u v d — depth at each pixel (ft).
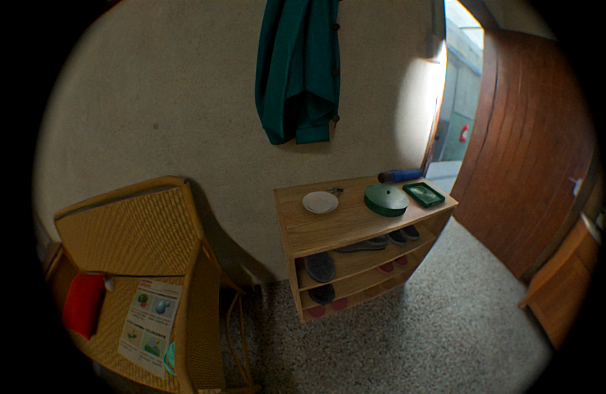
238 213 1.981
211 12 0.701
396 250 2.016
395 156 2.294
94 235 0.932
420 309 2.445
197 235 1.582
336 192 1.923
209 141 1.419
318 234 1.369
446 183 7.084
